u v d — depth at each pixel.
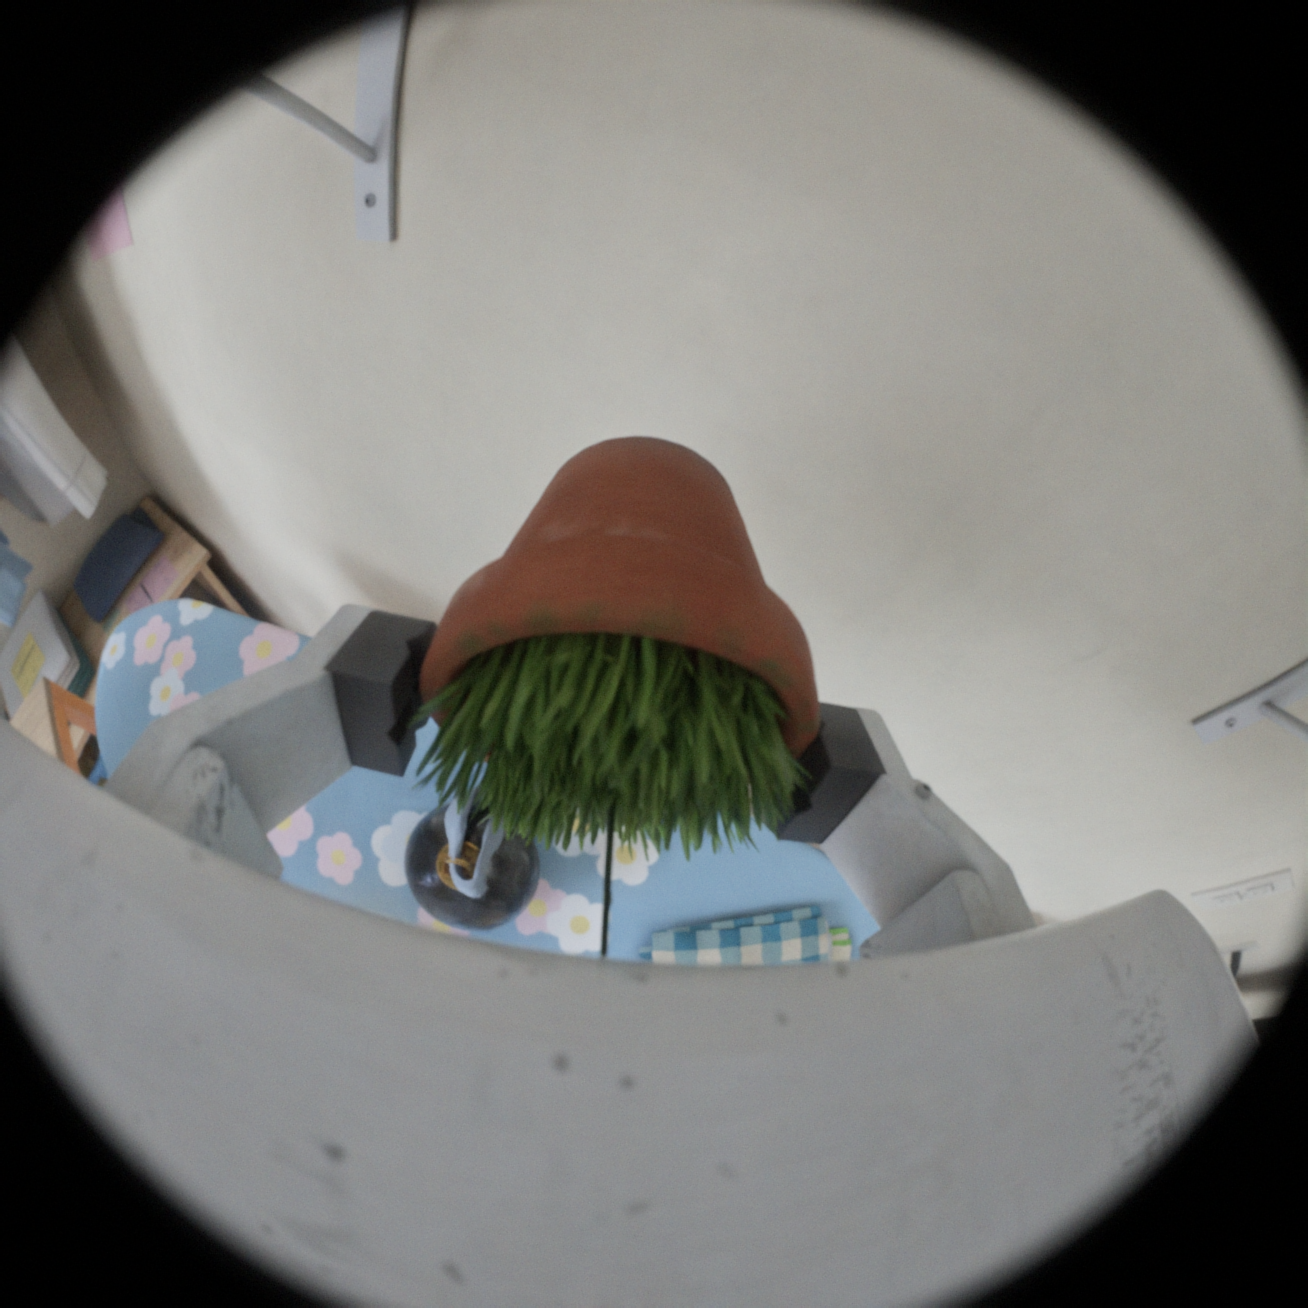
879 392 0.113
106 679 0.244
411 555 0.339
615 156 0.077
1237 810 0.122
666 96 0.056
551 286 0.124
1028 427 0.095
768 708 0.055
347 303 0.150
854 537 0.162
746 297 0.107
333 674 0.050
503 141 0.076
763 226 0.085
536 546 0.052
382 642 0.057
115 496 0.608
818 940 0.301
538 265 0.118
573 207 0.096
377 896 0.261
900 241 0.073
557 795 0.061
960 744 0.227
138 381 0.291
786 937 0.299
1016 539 0.125
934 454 0.120
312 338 0.175
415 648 0.060
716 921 0.305
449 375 0.175
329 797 0.278
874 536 0.158
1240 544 0.064
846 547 0.168
